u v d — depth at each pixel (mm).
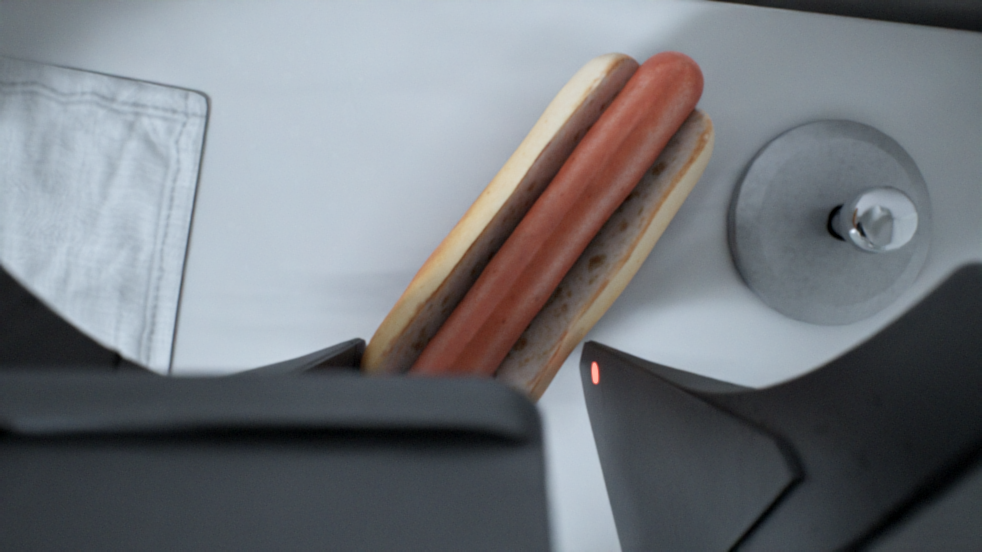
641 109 131
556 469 171
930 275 176
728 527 69
